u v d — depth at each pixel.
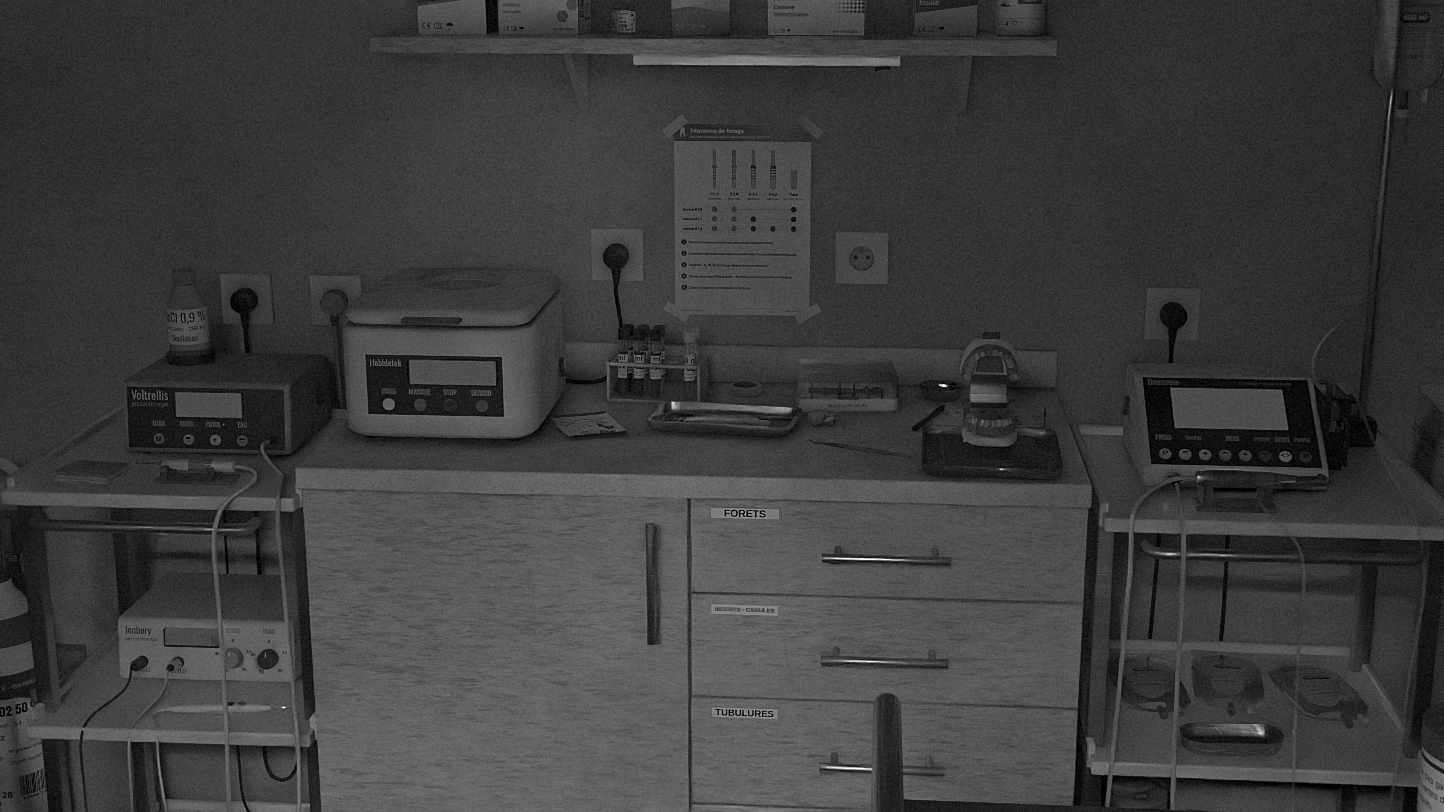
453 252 2.889
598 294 2.888
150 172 2.895
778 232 2.837
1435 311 2.791
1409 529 2.396
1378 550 2.765
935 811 1.671
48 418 3.015
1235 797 3.019
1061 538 2.407
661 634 2.486
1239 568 2.919
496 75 2.812
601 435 2.595
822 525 2.428
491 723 2.541
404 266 2.901
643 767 2.539
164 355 2.971
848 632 2.464
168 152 2.885
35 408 3.013
